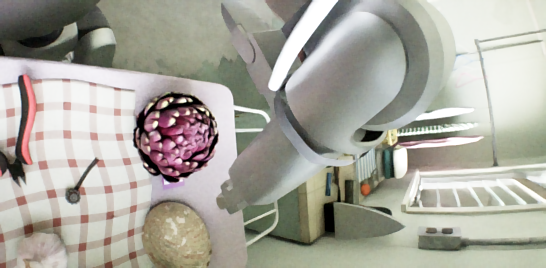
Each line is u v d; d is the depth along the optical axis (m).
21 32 0.169
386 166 1.133
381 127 0.082
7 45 0.207
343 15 0.071
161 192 0.299
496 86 1.361
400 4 0.059
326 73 0.080
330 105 0.083
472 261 0.355
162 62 1.190
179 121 0.251
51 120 0.194
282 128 0.108
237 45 0.143
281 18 0.091
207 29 1.473
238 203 0.164
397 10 0.061
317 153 0.107
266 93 0.138
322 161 0.103
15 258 0.136
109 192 0.240
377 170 1.147
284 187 0.121
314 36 0.088
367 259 0.479
